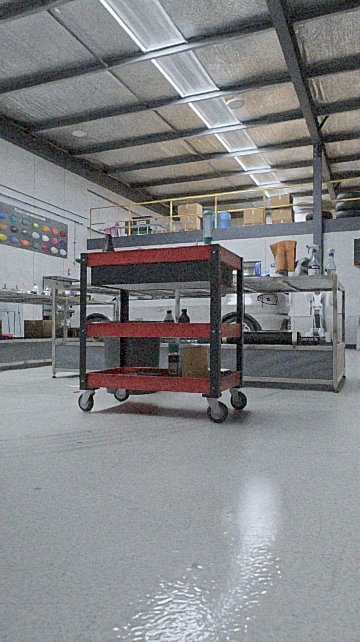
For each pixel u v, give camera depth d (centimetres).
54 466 146.9
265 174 1501.5
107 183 1441.3
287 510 111.8
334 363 322.2
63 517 107.2
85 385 239.9
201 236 1216.0
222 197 1759.0
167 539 96.2
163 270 226.0
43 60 813.2
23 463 150.0
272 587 78.4
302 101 870.6
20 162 1095.2
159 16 708.5
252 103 979.9
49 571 83.3
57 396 298.8
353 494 122.9
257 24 720.0
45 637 65.5
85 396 242.2
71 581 80.0
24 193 1098.9
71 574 82.3
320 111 1021.6
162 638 65.4
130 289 274.9
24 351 501.0
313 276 328.6
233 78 880.0
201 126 1103.2
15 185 1079.5
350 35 742.5
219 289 215.0
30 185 1127.3
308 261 385.0
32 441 179.3
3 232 1040.6
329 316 986.4
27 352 505.4
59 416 230.6
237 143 1228.1
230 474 139.4
